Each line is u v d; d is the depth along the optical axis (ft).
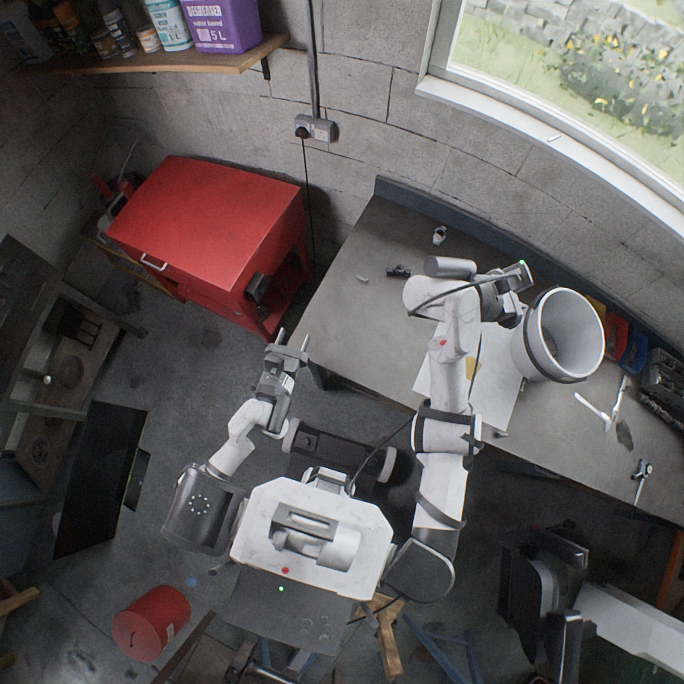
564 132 2.242
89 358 5.794
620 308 3.236
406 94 2.504
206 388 6.295
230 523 1.674
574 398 3.254
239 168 4.853
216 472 2.500
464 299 1.503
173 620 4.273
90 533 4.417
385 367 3.386
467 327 1.569
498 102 2.317
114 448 4.999
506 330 3.483
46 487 4.979
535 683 4.120
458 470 1.794
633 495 2.868
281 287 6.306
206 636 4.286
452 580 1.394
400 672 3.000
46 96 3.297
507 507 5.574
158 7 1.736
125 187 4.519
